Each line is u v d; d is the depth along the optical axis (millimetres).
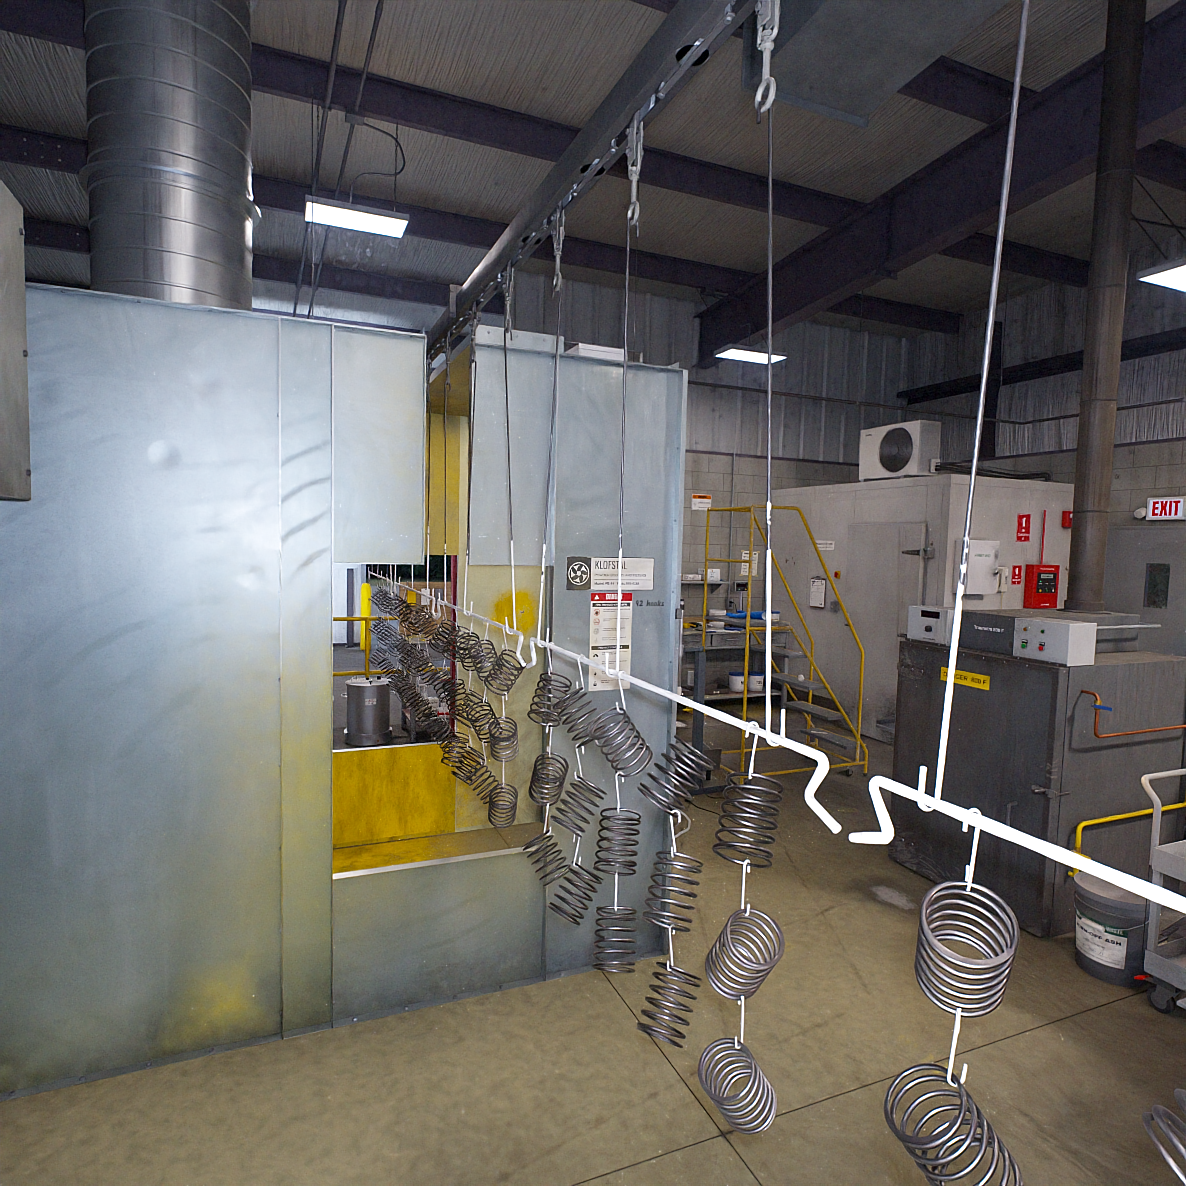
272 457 2577
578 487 3031
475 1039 2723
